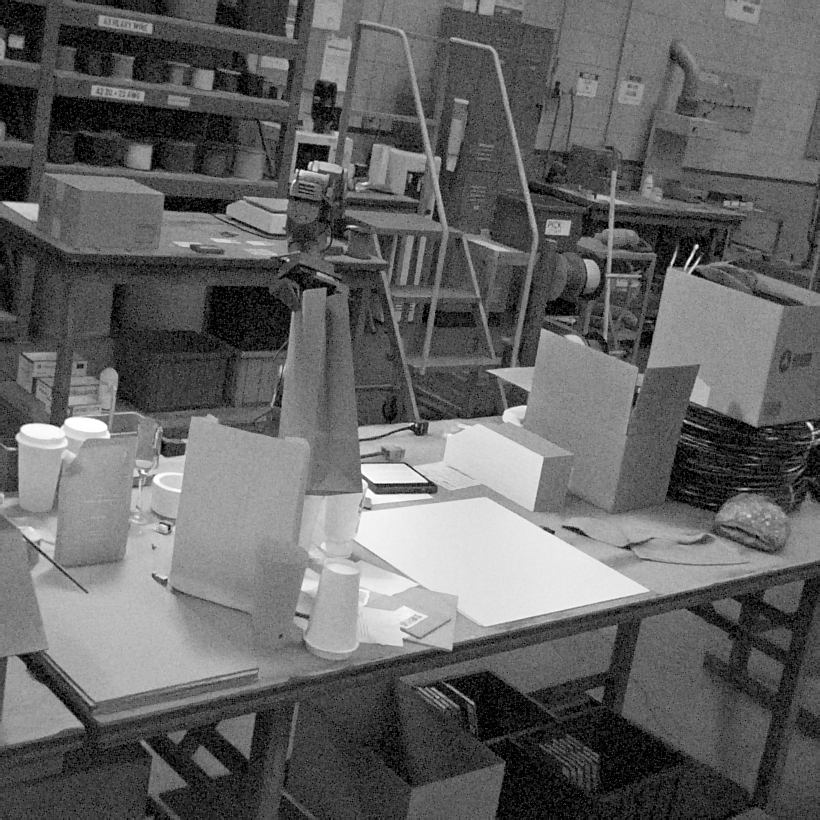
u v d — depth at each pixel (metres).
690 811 3.577
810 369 3.334
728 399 3.272
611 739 3.614
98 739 1.901
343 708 3.364
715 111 11.199
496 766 3.126
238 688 2.065
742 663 4.753
